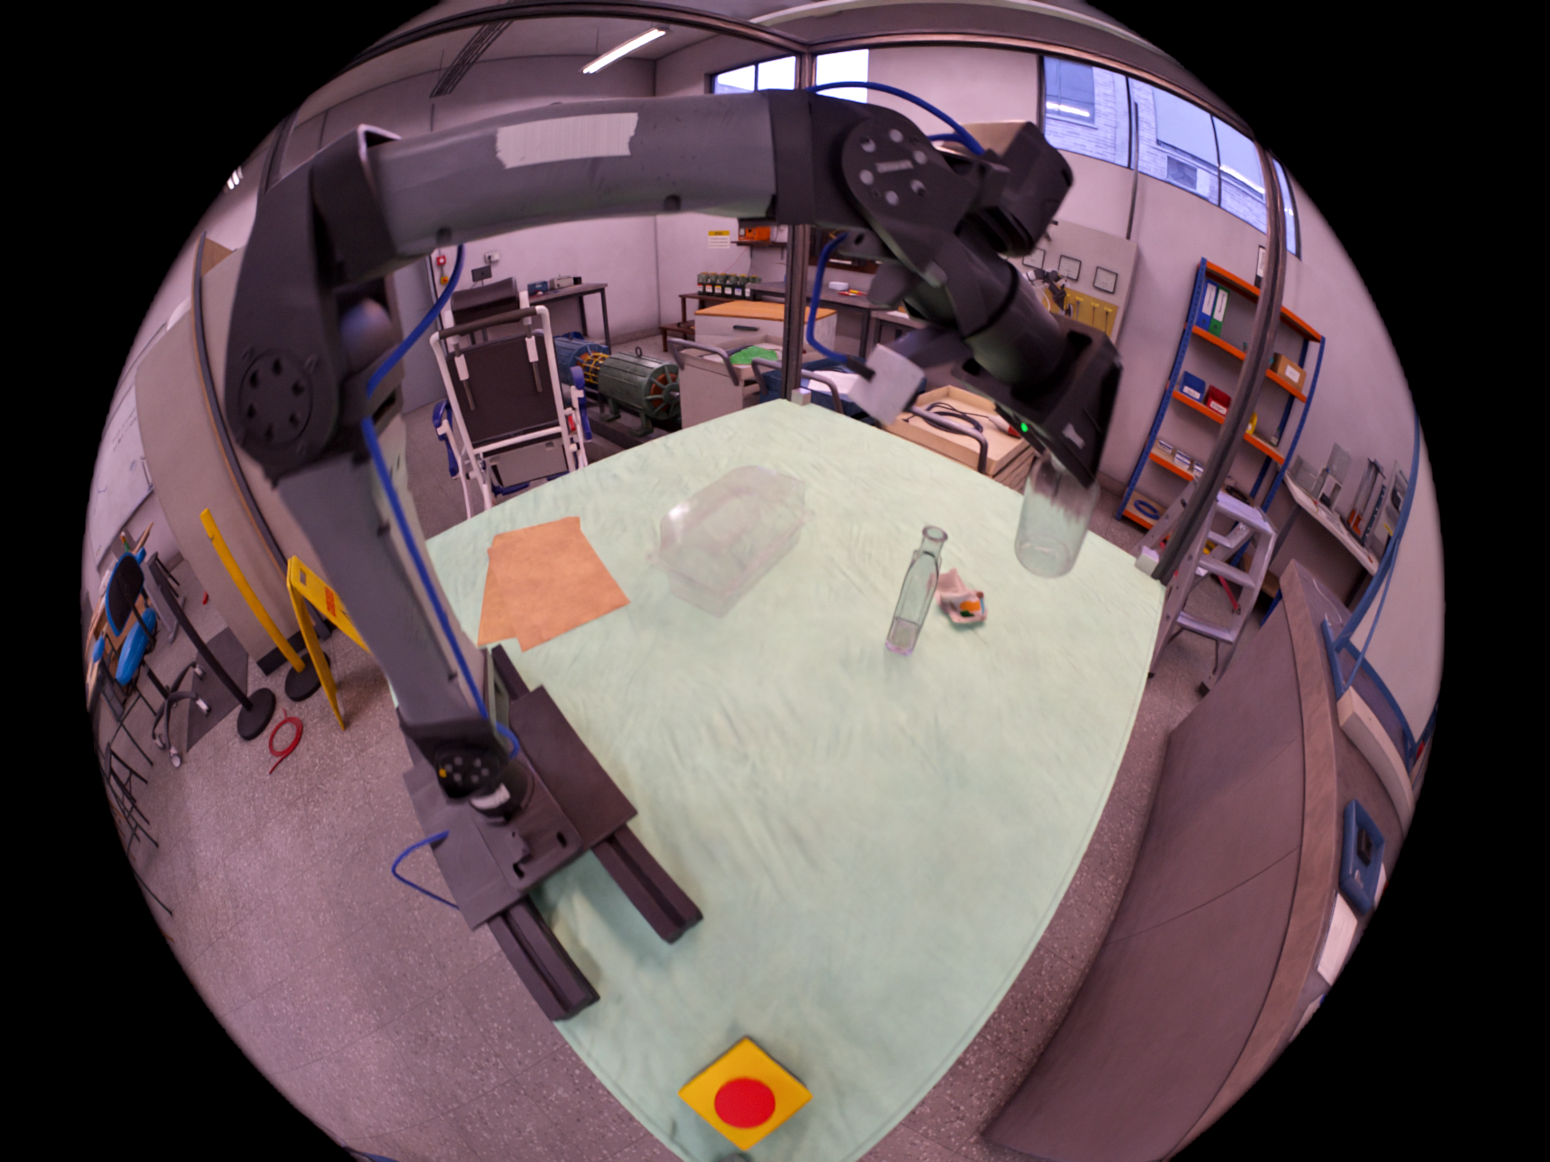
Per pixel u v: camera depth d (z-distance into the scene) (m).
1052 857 0.383
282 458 0.114
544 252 3.781
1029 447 1.498
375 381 0.128
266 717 1.237
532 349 1.434
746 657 0.571
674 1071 0.253
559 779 0.397
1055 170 0.138
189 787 0.882
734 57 2.436
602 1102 0.649
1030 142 0.128
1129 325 2.114
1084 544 0.784
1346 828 0.261
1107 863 1.070
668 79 2.956
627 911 0.354
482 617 0.602
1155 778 1.258
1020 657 0.578
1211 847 0.702
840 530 0.770
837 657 0.575
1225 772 0.831
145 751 0.829
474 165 0.092
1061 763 0.461
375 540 0.171
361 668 1.515
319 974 0.665
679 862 0.391
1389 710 0.387
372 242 0.091
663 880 0.343
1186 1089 0.200
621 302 4.799
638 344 5.051
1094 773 0.448
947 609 0.632
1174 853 0.861
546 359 1.514
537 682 0.531
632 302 4.899
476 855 0.333
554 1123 0.577
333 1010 0.599
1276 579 1.925
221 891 0.665
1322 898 0.220
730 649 0.580
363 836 1.042
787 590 0.660
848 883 0.380
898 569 0.702
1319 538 1.591
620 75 2.767
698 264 4.395
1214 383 1.854
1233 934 0.423
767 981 0.316
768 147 0.119
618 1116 0.626
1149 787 1.236
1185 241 1.475
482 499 2.432
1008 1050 0.728
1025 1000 0.822
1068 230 1.915
